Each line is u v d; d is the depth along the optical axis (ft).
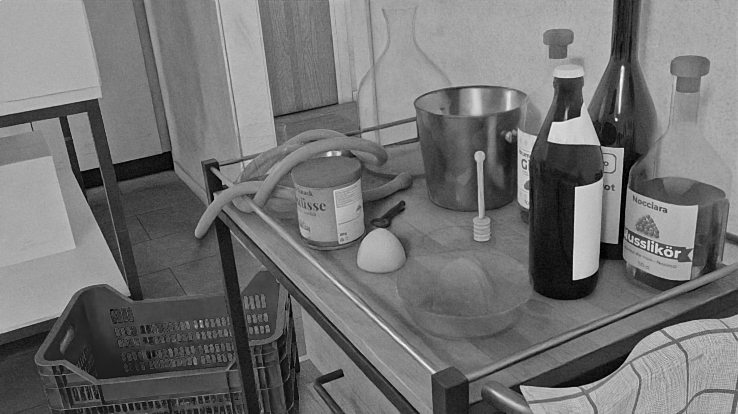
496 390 1.816
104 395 5.328
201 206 10.482
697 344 1.836
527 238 2.846
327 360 2.653
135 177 11.879
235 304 3.858
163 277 8.521
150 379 5.237
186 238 9.492
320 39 14.479
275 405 5.460
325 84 14.839
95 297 6.207
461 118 2.914
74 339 5.872
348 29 14.739
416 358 1.961
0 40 5.497
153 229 9.851
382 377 2.184
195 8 8.482
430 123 3.016
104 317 6.288
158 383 5.316
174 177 11.733
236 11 7.707
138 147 11.590
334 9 14.420
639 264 2.394
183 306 6.293
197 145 10.180
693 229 2.240
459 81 4.010
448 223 3.033
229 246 3.734
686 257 2.277
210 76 8.643
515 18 3.459
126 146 11.496
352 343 2.357
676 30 2.672
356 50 4.951
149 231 9.800
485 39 3.707
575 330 2.010
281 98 14.483
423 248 2.838
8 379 6.845
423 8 4.150
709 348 1.849
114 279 6.925
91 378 5.237
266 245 2.981
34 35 5.593
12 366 7.043
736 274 2.469
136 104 11.365
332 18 14.459
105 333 6.350
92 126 6.055
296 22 14.133
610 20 2.940
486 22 3.665
